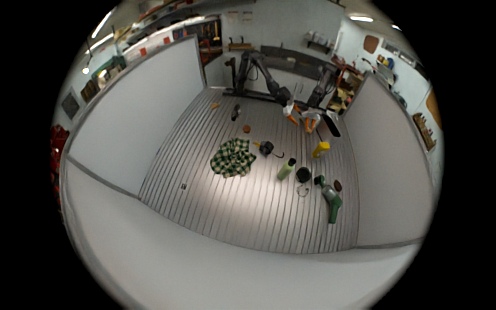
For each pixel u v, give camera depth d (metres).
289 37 1.140
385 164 0.385
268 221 0.533
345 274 0.131
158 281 0.069
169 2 0.515
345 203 0.555
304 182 0.618
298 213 0.549
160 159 0.684
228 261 0.254
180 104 0.828
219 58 1.570
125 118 0.393
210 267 0.186
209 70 1.439
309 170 0.633
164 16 0.701
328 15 0.587
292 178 0.645
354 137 0.742
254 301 0.088
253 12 0.883
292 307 0.066
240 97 0.990
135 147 0.505
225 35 1.277
